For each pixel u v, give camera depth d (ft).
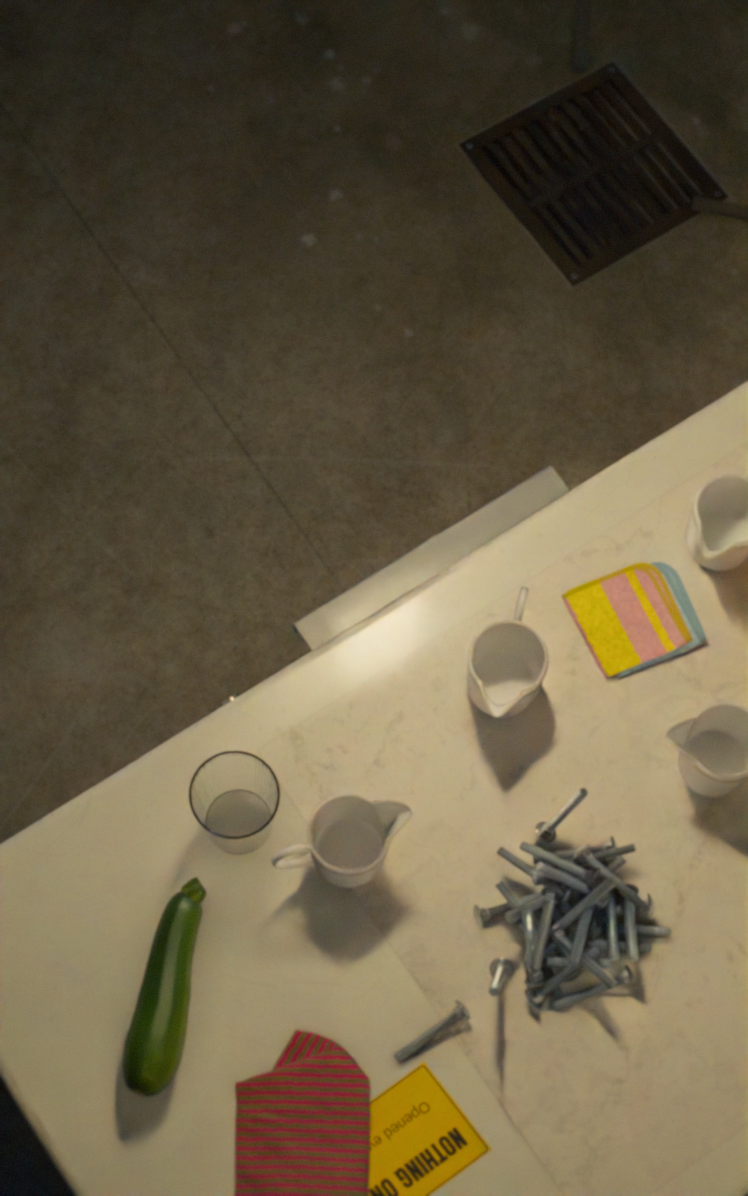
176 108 10.426
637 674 6.454
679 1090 6.017
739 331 10.068
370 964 6.129
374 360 9.959
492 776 6.332
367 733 6.368
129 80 10.480
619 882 6.114
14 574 9.543
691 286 10.146
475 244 10.192
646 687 6.440
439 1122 5.972
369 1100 5.971
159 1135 5.939
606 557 6.584
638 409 9.908
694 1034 6.075
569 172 10.344
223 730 6.363
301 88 10.484
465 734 6.375
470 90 10.502
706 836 6.283
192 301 10.045
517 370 9.961
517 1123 5.974
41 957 6.108
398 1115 5.976
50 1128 5.935
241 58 10.541
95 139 10.353
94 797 6.281
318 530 9.654
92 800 6.277
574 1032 6.070
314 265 10.129
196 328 9.995
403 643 6.473
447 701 6.409
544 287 10.120
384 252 10.163
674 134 10.441
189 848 6.235
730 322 10.084
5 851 6.217
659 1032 6.075
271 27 10.613
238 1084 5.969
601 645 6.448
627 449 9.835
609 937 6.070
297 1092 5.951
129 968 6.105
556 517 6.630
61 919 6.150
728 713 6.220
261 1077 5.966
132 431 9.802
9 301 10.025
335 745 6.352
